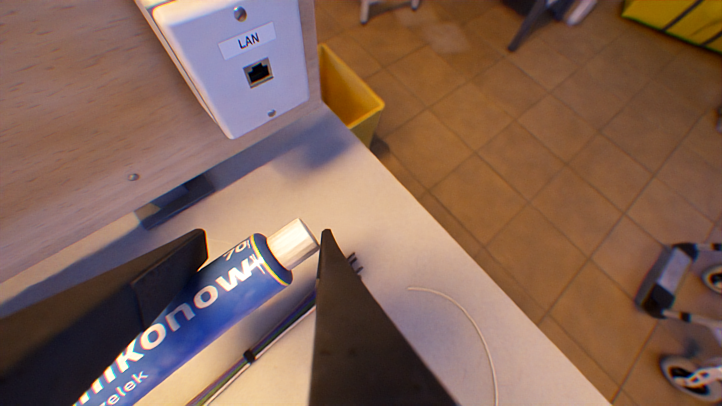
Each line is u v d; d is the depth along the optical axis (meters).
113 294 0.081
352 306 0.079
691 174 1.420
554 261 1.149
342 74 0.885
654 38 1.836
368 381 0.055
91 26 0.129
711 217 1.330
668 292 1.029
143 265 0.096
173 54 0.136
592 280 1.137
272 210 0.283
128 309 0.086
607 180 1.343
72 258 0.246
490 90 1.484
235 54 0.140
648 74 1.687
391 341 0.066
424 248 0.287
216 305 0.114
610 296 1.120
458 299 0.271
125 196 0.211
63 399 0.066
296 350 0.239
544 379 0.253
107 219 0.216
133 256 0.252
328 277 0.094
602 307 1.098
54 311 0.071
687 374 0.962
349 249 0.277
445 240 0.293
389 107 1.359
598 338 1.050
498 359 0.255
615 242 1.217
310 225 0.282
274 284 0.120
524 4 1.817
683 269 1.077
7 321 0.067
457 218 1.172
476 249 1.129
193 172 0.239
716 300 1.168
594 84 1.598
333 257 0.110
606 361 1.022
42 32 0.121
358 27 1.550
